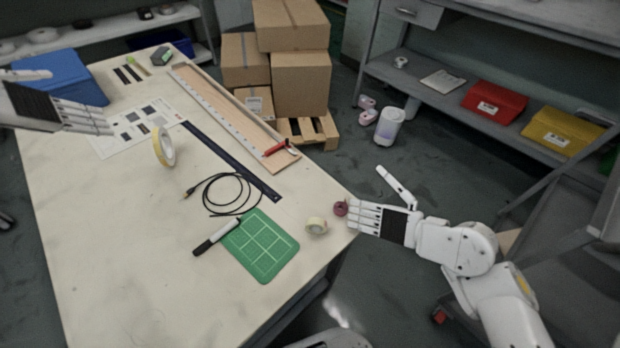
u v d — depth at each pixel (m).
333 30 3.348
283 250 0.591
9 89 0.384
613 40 0.958
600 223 0.571
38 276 1.283
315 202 0.682
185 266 0.565
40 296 1.224
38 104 0.410
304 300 1.065
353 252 1.398
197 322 0.496
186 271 0.559
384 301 1.241
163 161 0.688
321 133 1.844
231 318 0.502
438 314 1.115
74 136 0.827
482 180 1.748
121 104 0.943
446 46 1.904
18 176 1.688
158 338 0.478
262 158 0.765
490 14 1.207
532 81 1.631
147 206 0.663
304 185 0.718
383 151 1.911
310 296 1.076
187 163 0.762
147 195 0.685
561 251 0.605
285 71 1.615
